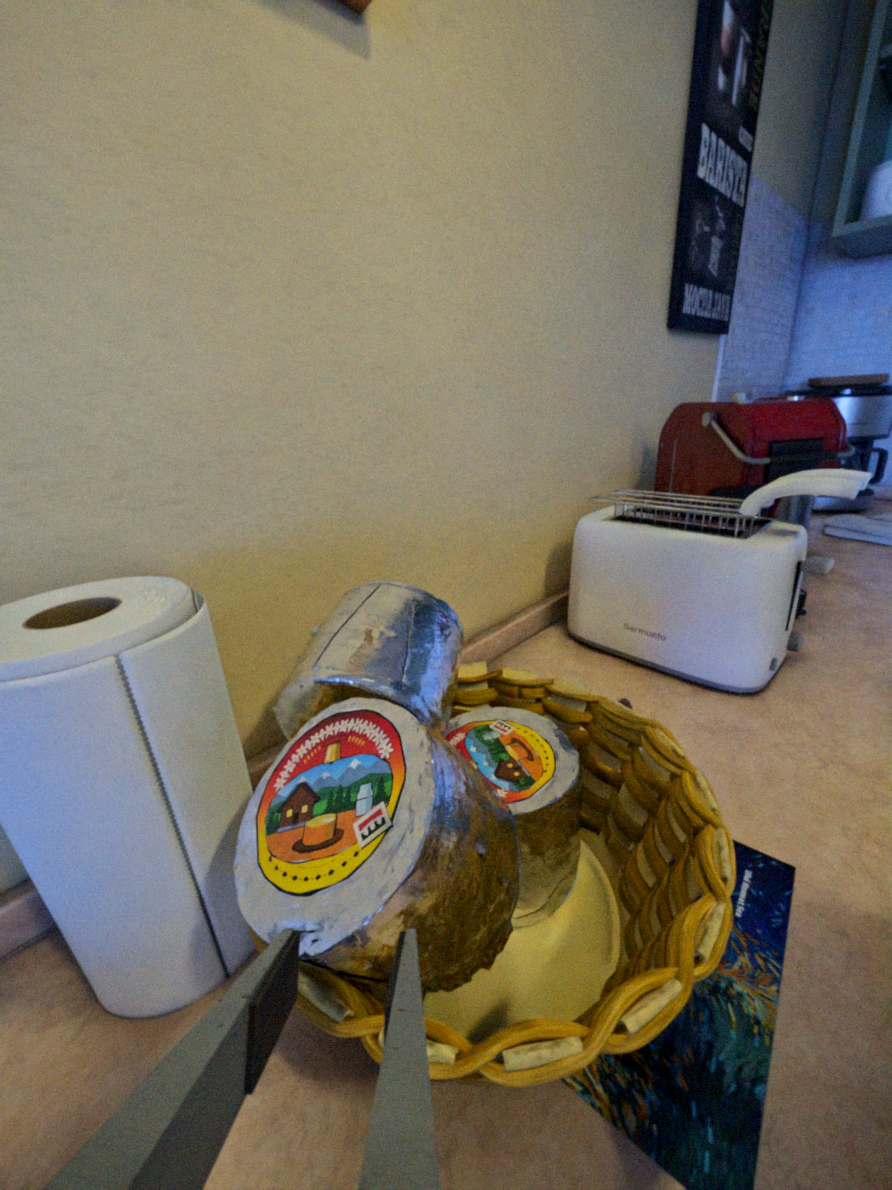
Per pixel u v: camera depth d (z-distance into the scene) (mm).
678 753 301
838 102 1190
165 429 335
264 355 371
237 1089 105
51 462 296
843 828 375
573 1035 174
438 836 182
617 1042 172
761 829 379
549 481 682
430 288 467
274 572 416
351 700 241
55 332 284
